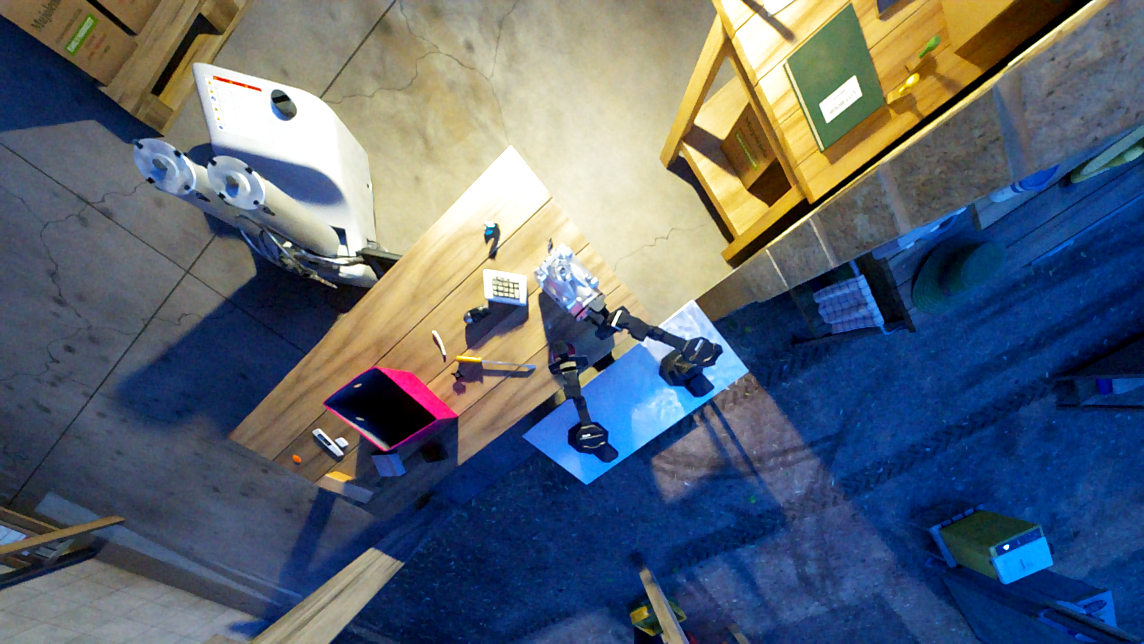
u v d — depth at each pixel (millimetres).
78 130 1447
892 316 1537
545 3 1384
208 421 2109
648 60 1490
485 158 1606
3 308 1733
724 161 1542
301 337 1919
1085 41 514
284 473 2330
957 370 2383
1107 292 2195
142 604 2530
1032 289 2143
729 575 3277
